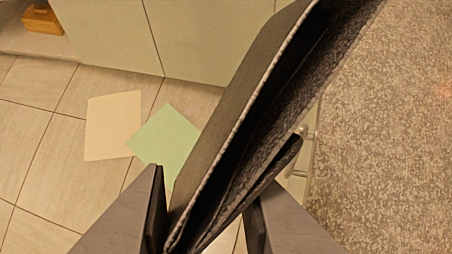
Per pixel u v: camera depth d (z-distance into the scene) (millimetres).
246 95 94
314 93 88
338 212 275
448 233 256
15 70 1511
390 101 322
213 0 887
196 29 1013
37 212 1171
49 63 1510
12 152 1295
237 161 103
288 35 85
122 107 1366
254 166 91
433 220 264
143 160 1237
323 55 102
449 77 335
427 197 274
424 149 296
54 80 1459
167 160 1228
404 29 368
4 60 1553
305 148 739
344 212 274
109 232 78
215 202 95
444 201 271
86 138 1307
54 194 1205
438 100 321
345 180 287
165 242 86
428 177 283
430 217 265
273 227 82
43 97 1418
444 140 299
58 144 1304
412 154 295
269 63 86
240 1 868
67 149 1292
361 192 282
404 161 292
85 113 1365
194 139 1251
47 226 1146
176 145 1249
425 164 289
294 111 93
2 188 1219
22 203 1188
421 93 325
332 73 87
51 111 1381
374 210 273
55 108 1387
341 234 266
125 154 1268
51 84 1449
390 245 258
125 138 1299
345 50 88
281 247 76
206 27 994
